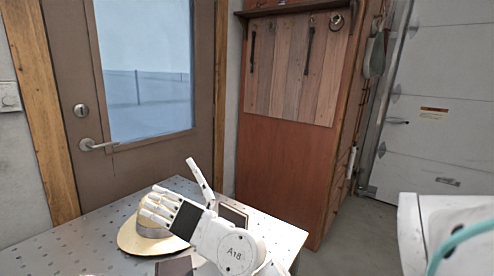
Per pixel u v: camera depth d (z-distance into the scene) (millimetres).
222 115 1687
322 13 1299
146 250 707
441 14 1851
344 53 1274
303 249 1716
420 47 1974
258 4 1542
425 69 1984
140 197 1033
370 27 1386
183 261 680
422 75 2005
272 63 1558
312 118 1468
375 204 2389
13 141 789
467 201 174
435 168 2089
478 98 1824
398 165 2264
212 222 403
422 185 2178
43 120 829
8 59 737
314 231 1653
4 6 692
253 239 372
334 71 1326
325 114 1411
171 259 685
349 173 1914
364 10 1232
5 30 710
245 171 1944
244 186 1989
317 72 1387
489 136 1832
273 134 1691
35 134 819
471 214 112
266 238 816
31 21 748
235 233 382
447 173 2044
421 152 2128
